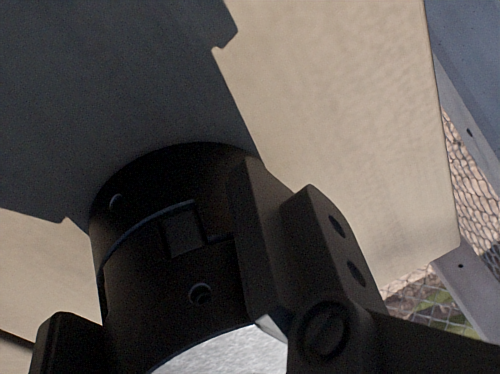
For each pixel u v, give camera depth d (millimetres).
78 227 139
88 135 119
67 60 104
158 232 109
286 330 78
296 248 89
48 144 117
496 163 660
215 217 111
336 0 116
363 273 91
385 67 135
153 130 124
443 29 651
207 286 99
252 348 100
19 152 116
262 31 115
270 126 136
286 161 148
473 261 1494
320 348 70
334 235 92
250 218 89
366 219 185
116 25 102
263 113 132
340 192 168
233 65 119
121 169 126
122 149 125
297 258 88
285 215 96
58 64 104
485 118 643
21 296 151
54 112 112
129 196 119
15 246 136
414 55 136
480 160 711
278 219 95
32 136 114
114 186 124
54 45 101
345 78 133
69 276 152
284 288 78
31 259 141
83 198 132
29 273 145
